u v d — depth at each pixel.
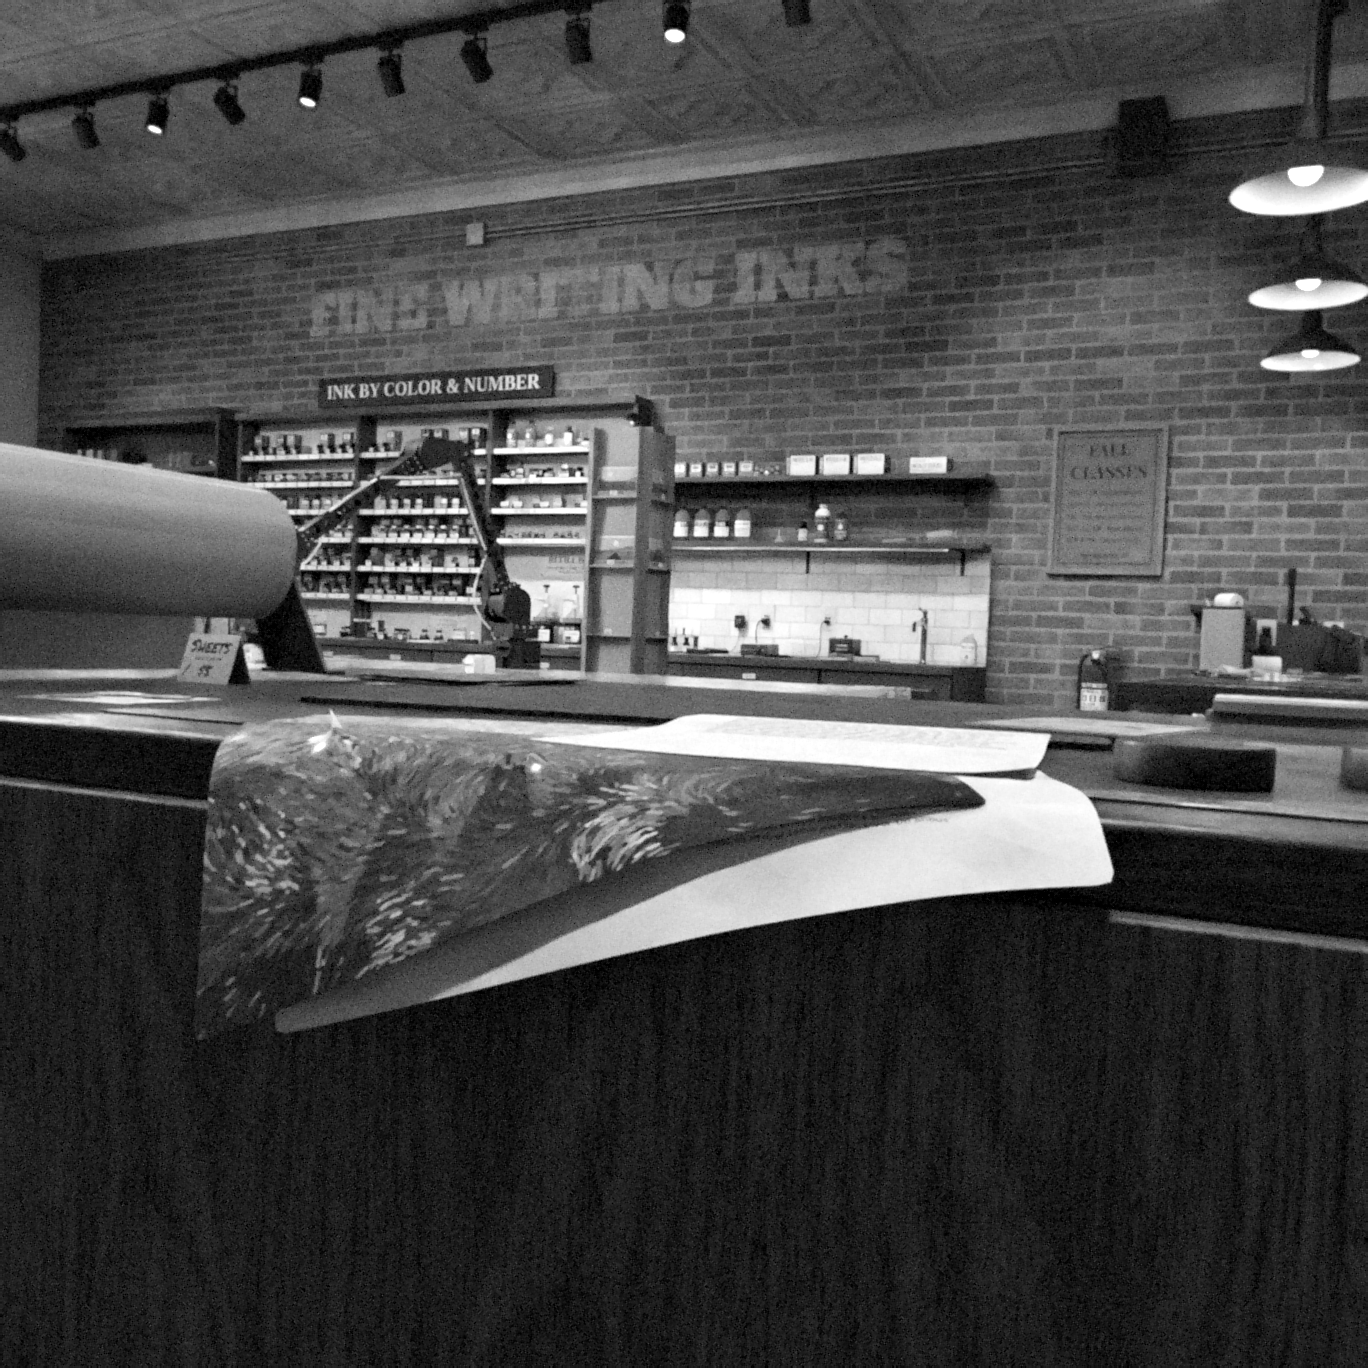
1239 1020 0.408
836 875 0.438
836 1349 0.466
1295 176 3.041
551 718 0.824
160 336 7.937
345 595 7.137
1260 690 2.619
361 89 5.820
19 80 5.852
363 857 0.518
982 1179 0.443
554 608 6.739
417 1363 0.545
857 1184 0.462
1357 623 5.197
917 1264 0.453
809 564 6.141
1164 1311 0.418
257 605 1.362
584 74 5.560
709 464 6.257
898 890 0.425
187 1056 0.598
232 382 7.699
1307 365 4.896
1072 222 5.641
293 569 1.379
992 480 5.733
